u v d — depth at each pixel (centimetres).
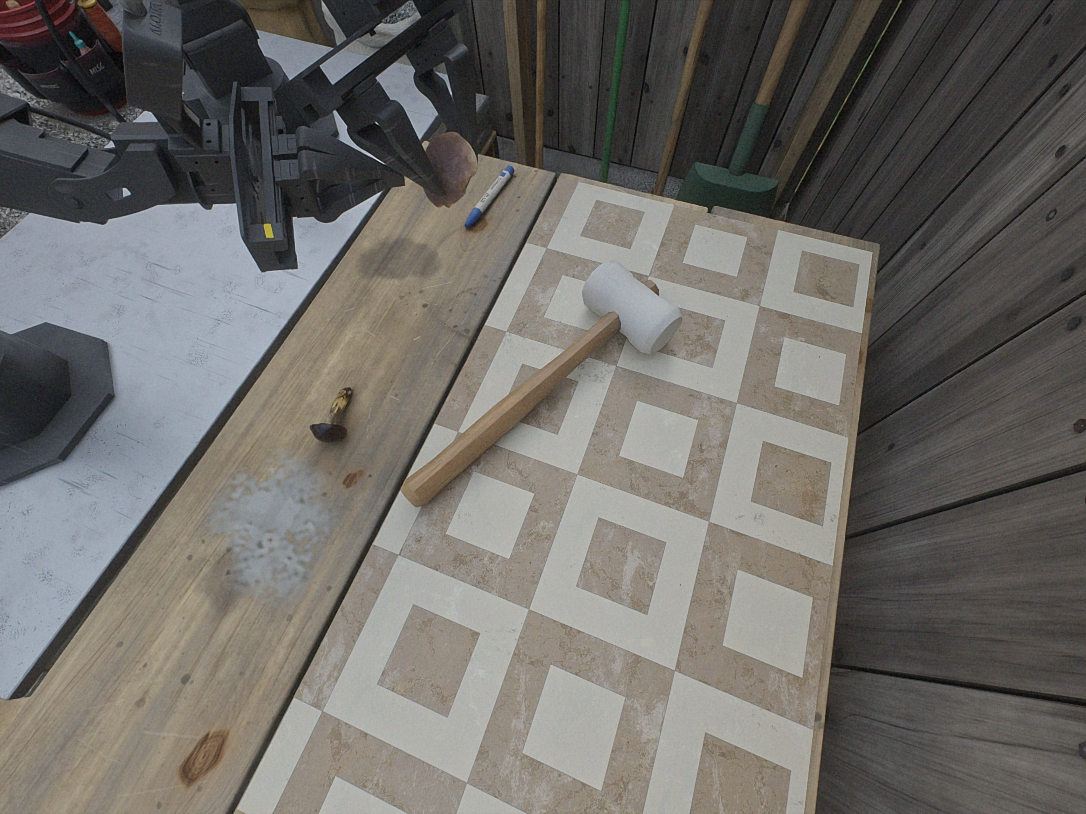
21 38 173.1
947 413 46.3
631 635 41.1
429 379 52.4
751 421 49.0
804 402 49.7
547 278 57.5
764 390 50.4
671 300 55.6
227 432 50.4
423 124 77.5
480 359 53.0
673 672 39.9
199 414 56.7
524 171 65.6
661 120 153.5
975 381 44.0
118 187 36.0
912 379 54.1
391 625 42.0
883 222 77.5
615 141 165.6
